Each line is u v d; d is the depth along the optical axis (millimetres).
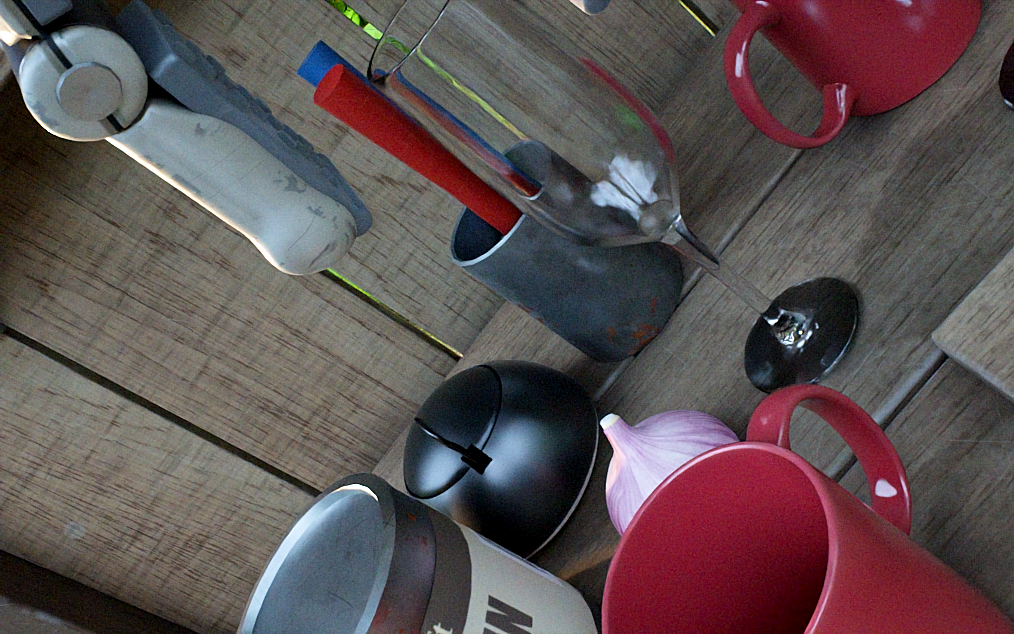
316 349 669
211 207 120
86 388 637
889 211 446
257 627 435
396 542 378
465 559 401
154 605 711
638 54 651
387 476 679
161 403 655
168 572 704
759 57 592
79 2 105
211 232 621
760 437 312
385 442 711
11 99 562
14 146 572
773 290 478
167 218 610
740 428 448
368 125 438
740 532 331
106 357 633
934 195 431
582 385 558
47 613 644
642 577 320
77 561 682
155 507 682
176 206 609
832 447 403
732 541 332
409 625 370
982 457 351
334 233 129
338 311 663
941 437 367
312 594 412
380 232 650
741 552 336
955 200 420
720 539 331
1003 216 397
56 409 637
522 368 510
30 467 647
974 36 462
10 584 643
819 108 523
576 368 572
